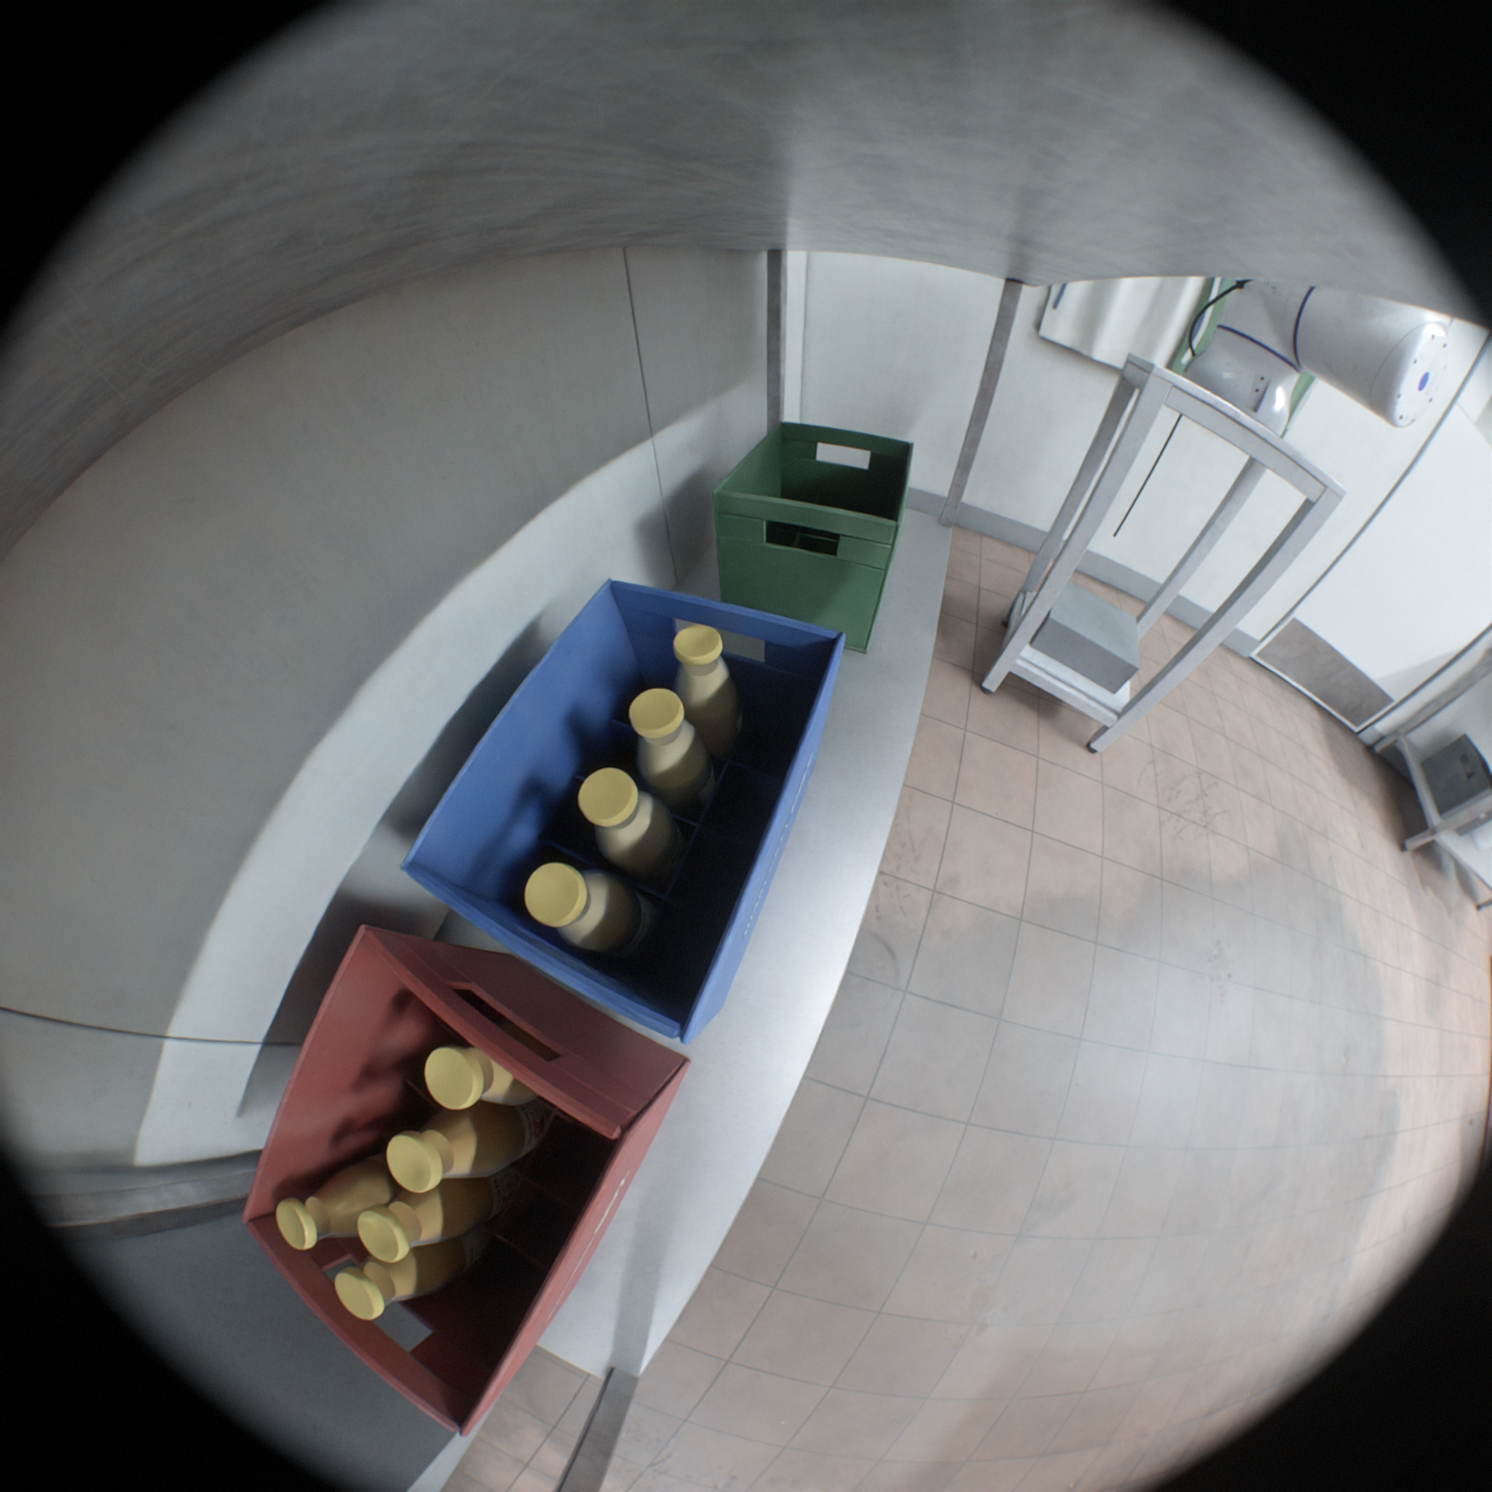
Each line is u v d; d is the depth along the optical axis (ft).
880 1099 1.812
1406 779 2.265
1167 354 1.880
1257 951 1.838
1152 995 1.882
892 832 2.641
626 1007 0.827
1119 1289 0.799
